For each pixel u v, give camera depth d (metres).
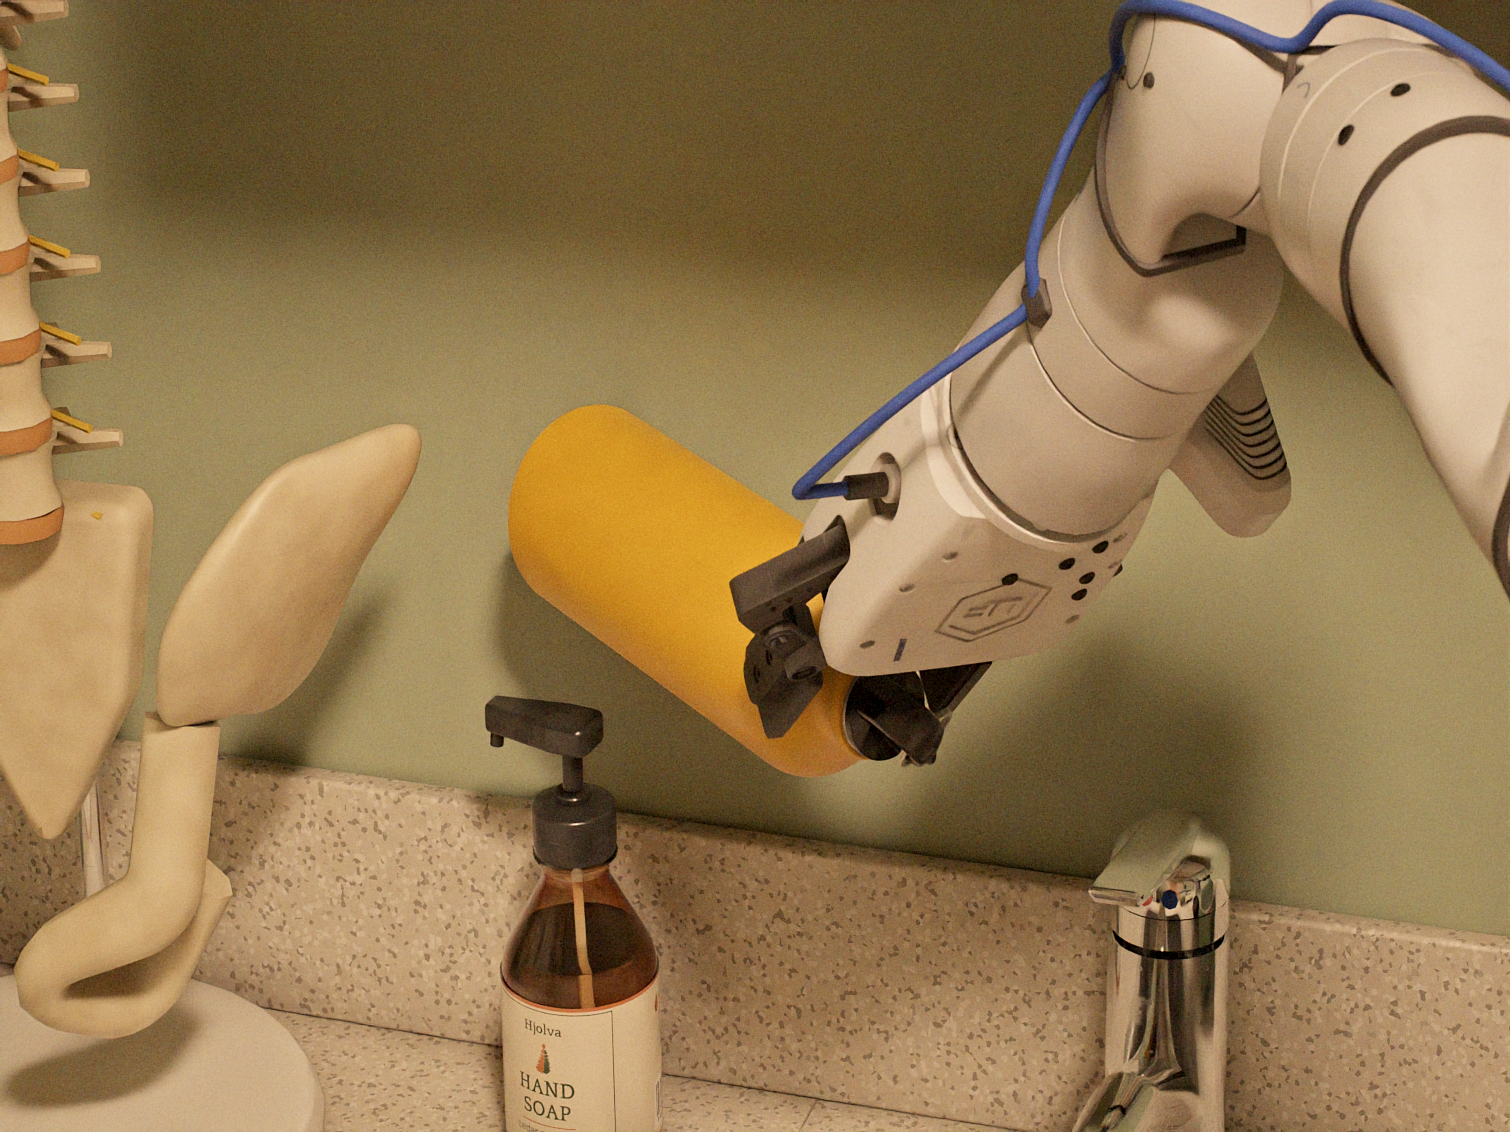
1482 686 1.658
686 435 1.733
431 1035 1.850
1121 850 1.589
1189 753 1.708
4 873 1.895
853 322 1.693
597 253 1.719
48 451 1.673
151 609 1.841
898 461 1.414
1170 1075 1.624
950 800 1.748
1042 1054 1.757
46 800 1.741
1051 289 1.342
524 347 1.743
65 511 1.696
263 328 1.779
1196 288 1.310
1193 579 1.683
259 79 1.742
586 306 1.728
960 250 1.669
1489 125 1.117
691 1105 1.797
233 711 1.657
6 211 1.626
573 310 1.731
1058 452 1.364
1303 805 1.699
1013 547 1.419
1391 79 1.154
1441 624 1.656
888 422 1.424
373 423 1.777
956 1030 1.766
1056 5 1.624
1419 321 1.076
